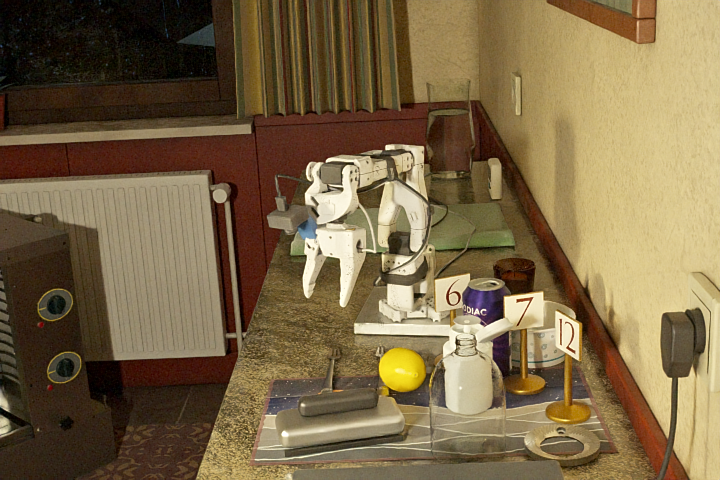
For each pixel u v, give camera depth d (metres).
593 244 1.426
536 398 1.233
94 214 3.200
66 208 3.199
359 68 2.989
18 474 2.767
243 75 2.952
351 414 1.141
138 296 3.277
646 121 1.096
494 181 2.125
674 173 0.995
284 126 3.226
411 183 1.379
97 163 3.274
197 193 3.172
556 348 1.315
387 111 3.189
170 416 3.251
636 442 1.119
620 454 1.096
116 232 3.214
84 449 2.906
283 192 3.287
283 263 1.797
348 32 2.882
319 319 1.527
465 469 0.918
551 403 1.204
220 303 3.284
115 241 3.223
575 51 1.499
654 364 1.108
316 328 1.493
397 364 1.238
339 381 1.310
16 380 3.088
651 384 1.126
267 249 3.343
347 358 1.382
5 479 2.741
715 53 0.853
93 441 2.924
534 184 2.008
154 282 3.259
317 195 1.263
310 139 3.236
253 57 2.990
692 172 0.934
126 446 3.072
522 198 2.078
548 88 1.773
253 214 3.310
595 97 1.366
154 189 3.172
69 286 2.782
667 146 1.016
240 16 2.914
